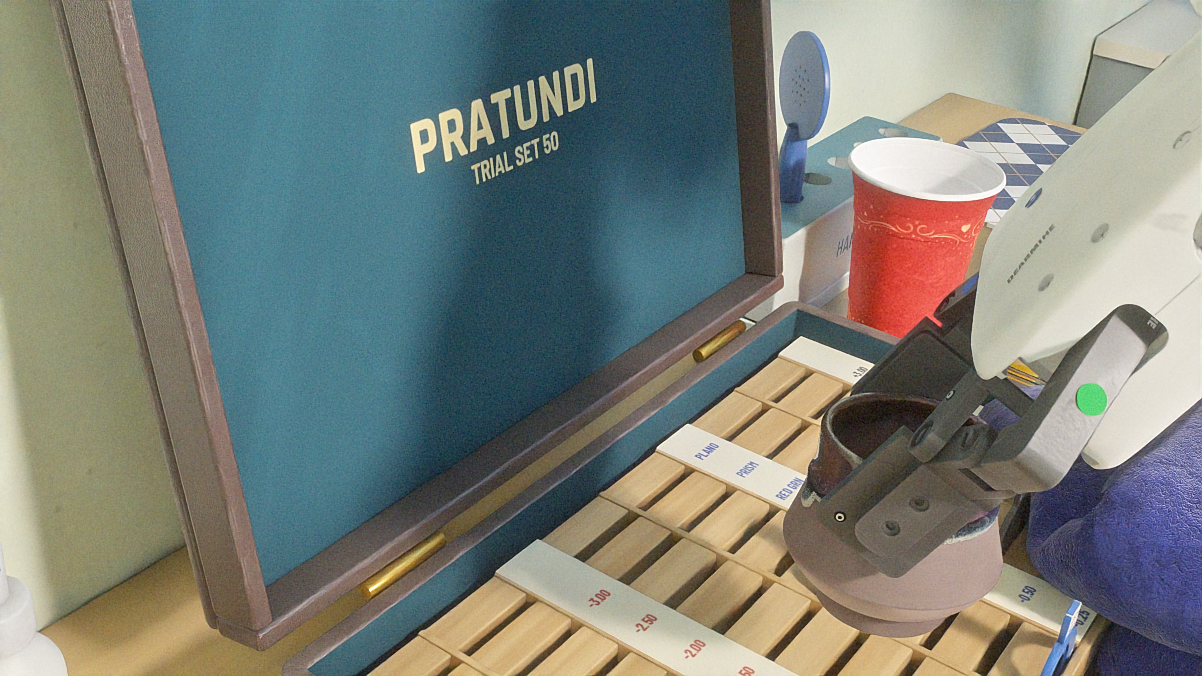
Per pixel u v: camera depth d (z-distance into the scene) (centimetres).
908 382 44.0
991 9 116.5
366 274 47.2
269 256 43.6
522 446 53.7
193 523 43.0
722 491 56.9
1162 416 33.4
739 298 66.2
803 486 43.0
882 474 38.0
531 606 49.5
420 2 47.3
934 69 110.1
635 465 58.9
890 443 37.5
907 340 43.5
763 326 66.1
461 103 49.8
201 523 42.7
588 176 56.9
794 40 72.4
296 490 46.1
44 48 42.9
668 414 59.9
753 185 66.9
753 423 61.4
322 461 46.9
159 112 39.4
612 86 57.3
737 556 52.9
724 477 57.2
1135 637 50.1
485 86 50.7
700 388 61.7
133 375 50.7
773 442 60.1
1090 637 50.2
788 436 61.2
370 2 45.4
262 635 43.5
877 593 40.2
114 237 39.6
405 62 47.2
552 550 52.2
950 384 43.6
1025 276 35.0
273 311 44.1
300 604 44.7
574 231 56.7
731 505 55.8
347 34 44.8
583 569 51.3
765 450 59.5
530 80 52.8
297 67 43.3
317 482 46.9
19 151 43.5
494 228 52.4
